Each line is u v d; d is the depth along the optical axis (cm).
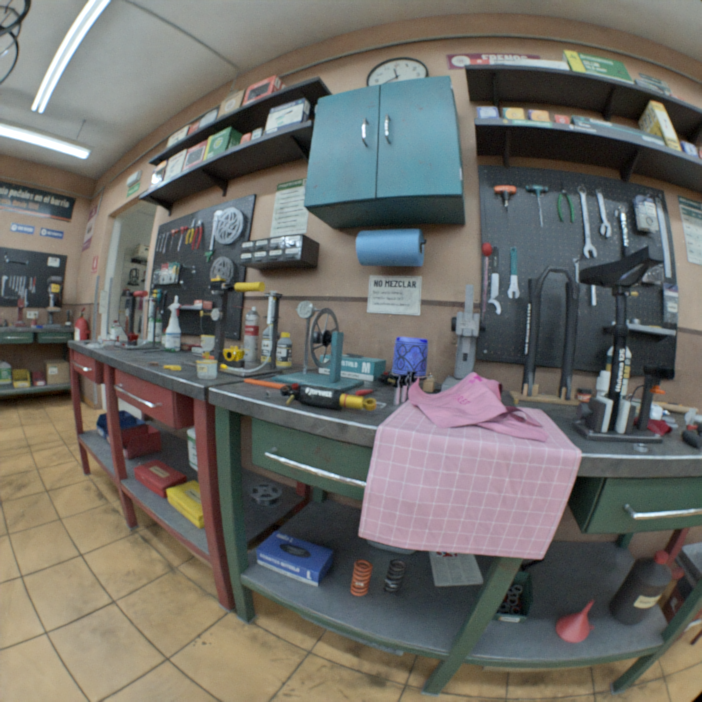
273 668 53.5
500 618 50.0
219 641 60.1
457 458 43.0
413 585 70.1
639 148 50.2
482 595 41.5
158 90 151.7
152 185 158.9
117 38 82.4
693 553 35.5
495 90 77.9
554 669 38.0
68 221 254.6
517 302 90.9
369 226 115.6
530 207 86.4
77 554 73.2
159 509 92.5
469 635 41.2
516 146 80.3
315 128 97.3
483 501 40.9
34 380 208.3
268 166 134.8
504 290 92.7
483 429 49.6
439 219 98.6
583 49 60.9
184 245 164.8
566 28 61.0
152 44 100.9
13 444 127.4
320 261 125.4
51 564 59.4
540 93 72.4
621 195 68.5
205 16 90.2
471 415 53.5
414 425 51.6
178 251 167.6
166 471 112.9
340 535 96.7
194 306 148.1
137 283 360.4
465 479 42.2
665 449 29.5
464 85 93.1
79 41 56.3
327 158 95.2
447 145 77.0
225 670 48.6
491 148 86.2
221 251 149.2
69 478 124.3
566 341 73.2
